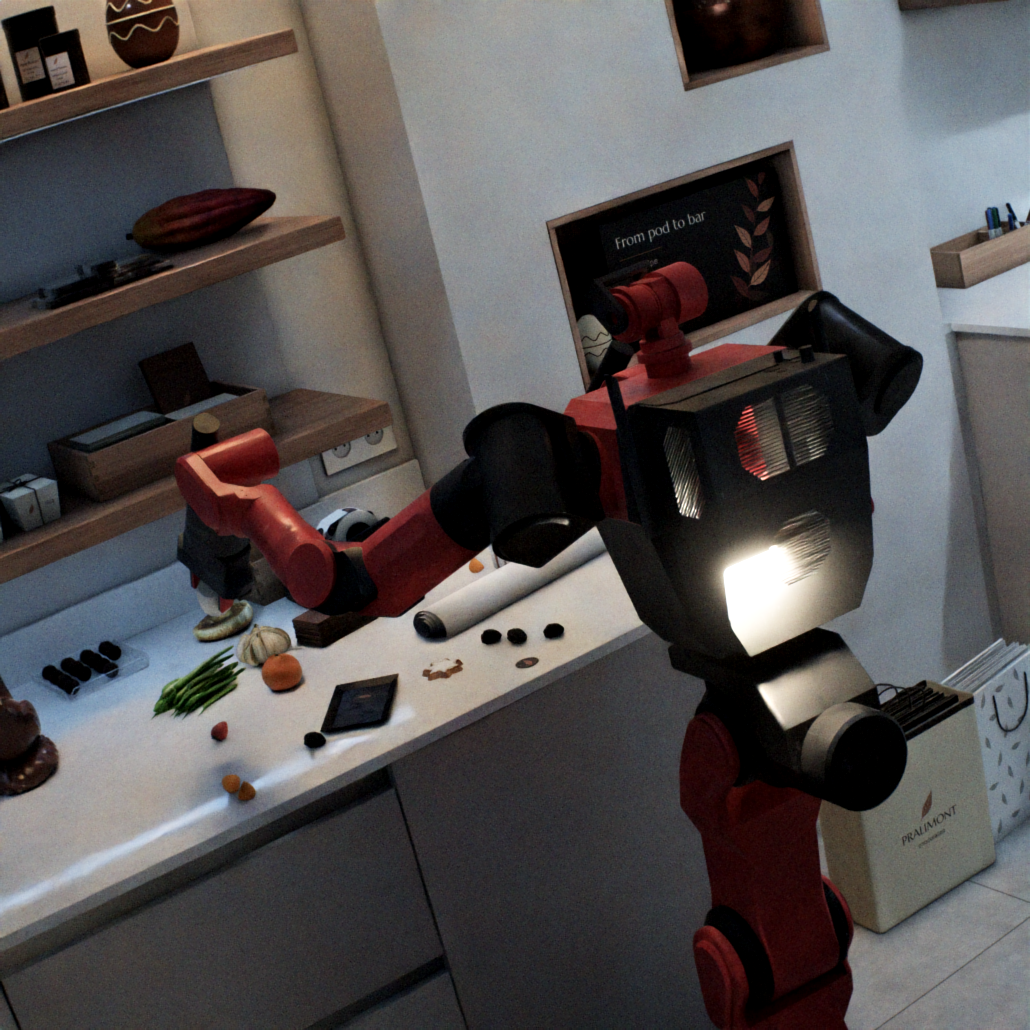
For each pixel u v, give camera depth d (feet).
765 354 6.567
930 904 11.166
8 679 9.787
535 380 10.588
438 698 8.345
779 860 7.224
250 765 8.103
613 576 9.318
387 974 8.129
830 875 11.241
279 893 7.760
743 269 11.574
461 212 10.159
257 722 8.564
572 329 10.679
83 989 7.285
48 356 9.727
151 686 9.350
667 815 8.937
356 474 10.986
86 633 10.019
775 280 11.721
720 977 7.363
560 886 8.620
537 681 8.326
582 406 6.615
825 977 7.669
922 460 12.489
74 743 8.831
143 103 9.828
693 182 12.009
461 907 8.311
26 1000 7.143
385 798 8.003
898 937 10.908
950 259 13.314
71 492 9.532
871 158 11.865
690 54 11.436
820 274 11.731
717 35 11.216
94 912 7.442
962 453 12.715
